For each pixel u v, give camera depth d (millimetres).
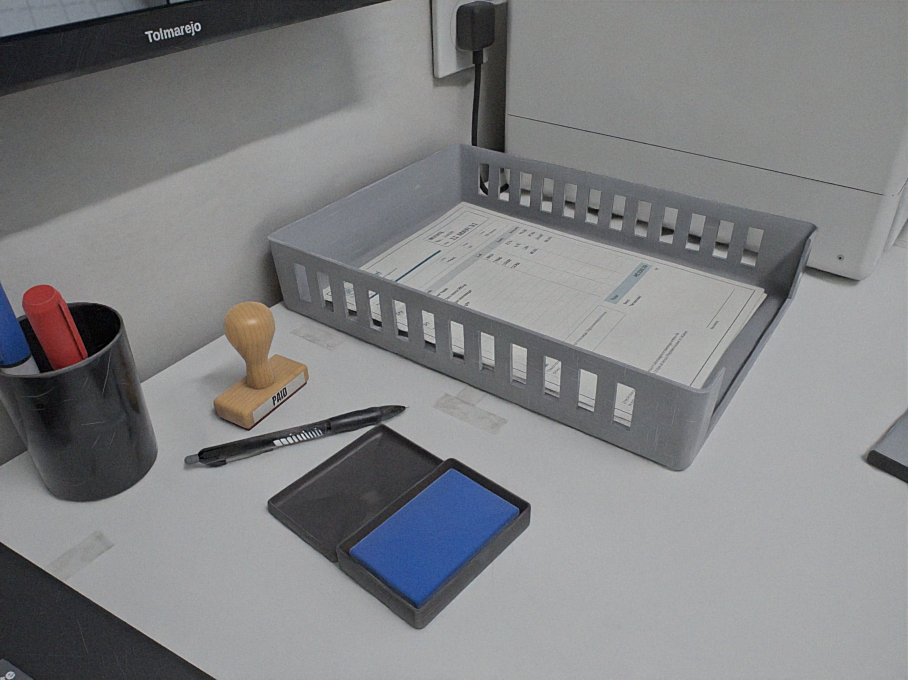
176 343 543
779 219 574
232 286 570
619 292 589
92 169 447
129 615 357
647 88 634
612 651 337
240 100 521
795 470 433
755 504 411
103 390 387
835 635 342
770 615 351
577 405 454
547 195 756
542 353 446
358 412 465
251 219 565
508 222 693
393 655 337
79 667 288
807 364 520
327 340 555
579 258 637
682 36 596
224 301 569
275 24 438
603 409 440
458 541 375
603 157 692
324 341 554
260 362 469
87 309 422
